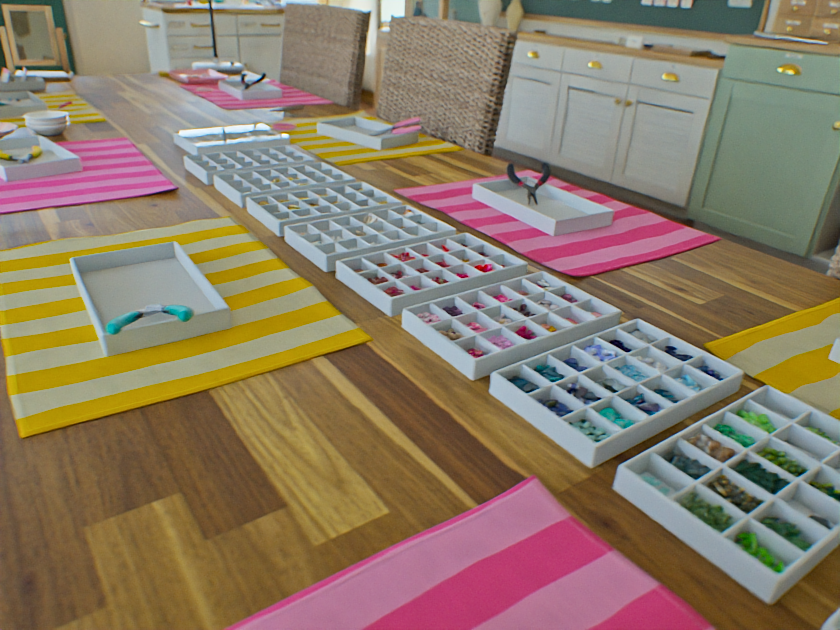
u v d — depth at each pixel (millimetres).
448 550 432
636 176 3593
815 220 2743
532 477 488
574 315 726
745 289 839
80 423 536
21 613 379
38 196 1039
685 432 525
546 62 3924
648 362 634
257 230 950
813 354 692
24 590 392
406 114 1698
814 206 2733
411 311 703
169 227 939
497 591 406
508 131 4350
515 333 685
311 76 2093
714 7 3305
